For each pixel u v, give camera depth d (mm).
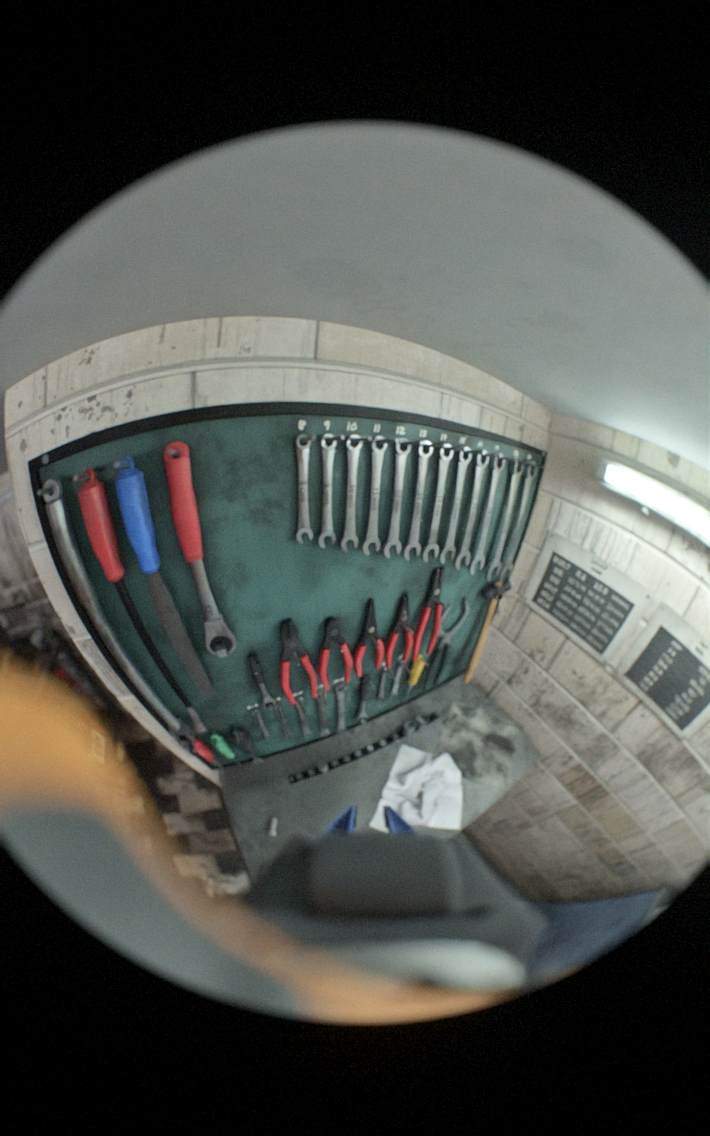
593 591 432
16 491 92
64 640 830
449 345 227
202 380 173
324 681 420
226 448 207
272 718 448
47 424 93
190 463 197
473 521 408
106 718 1095
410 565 407
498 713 698
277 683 402
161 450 175
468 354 243
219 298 108
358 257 79
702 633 184
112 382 122
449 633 569
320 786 503
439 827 409
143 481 169
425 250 65
